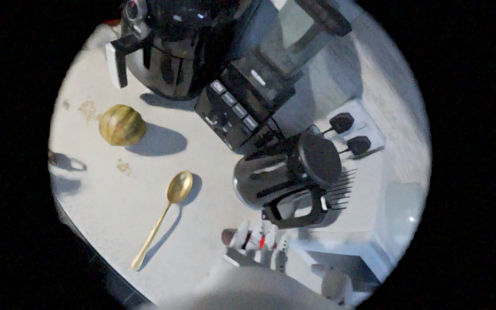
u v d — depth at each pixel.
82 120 0.348
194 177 0.430
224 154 0.493
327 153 0.317
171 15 0.258
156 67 0.352
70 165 0.309
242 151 0.526
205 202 0.421
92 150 0.341
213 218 0.416
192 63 0.349
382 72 0.332
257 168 0.378
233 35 0.355
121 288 0.869
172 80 0.380
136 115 0.332
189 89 0.427
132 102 0.419
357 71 0.365
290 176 0.310
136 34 0.304
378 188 0.346
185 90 0.425
